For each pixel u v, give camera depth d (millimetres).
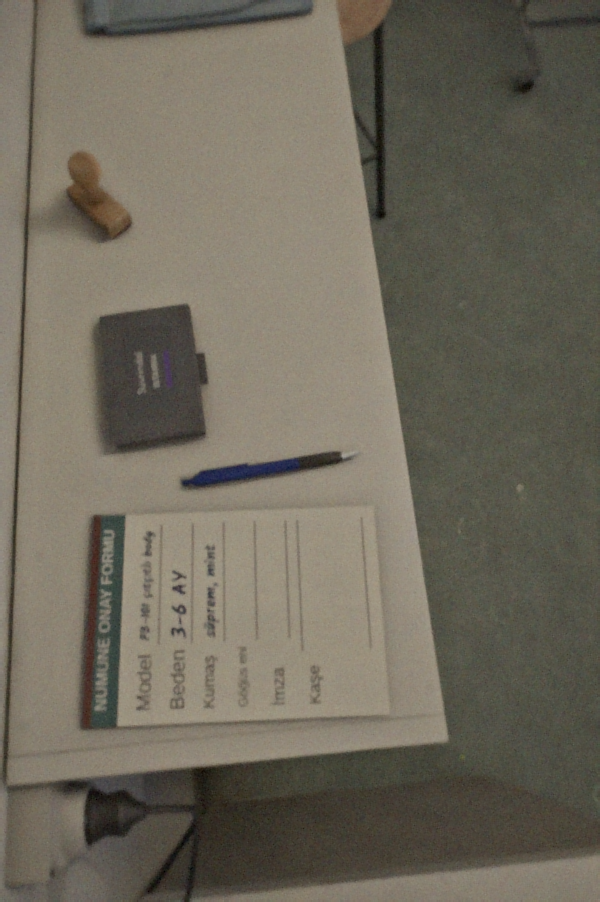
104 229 591
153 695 471
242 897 706
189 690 473
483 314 1769
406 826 1009
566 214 1870
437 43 2068
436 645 1502
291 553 504
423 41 2070
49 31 675
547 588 1543
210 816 1247
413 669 484
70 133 635
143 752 465
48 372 556
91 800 490
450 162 1925
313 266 590
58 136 634
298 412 546
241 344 565
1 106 573
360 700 471
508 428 1668
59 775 460
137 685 473
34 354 561
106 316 557
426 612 496
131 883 780
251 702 470
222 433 540
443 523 1590
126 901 752
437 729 471
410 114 1979
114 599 492
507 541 1578
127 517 512
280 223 604
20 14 645
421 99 1997
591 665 1490
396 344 1739
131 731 469
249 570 499
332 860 858
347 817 1117
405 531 516
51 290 581
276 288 583
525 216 1868
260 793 1406
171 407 531
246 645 482
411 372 1714
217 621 488
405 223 1858
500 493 1614
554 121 1974
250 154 628
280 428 542
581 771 1422
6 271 552
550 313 1771
